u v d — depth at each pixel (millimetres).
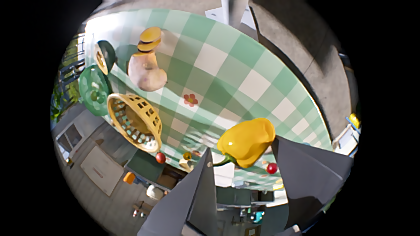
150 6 471
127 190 1110
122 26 139
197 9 515
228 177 314
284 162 55
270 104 215
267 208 1789
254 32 558
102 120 1686
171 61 205
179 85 241
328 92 553
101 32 135
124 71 243
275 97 201
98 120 1611
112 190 908
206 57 187
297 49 504
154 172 1264
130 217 714
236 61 179
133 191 1164
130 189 1162
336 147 689
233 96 229
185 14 129
